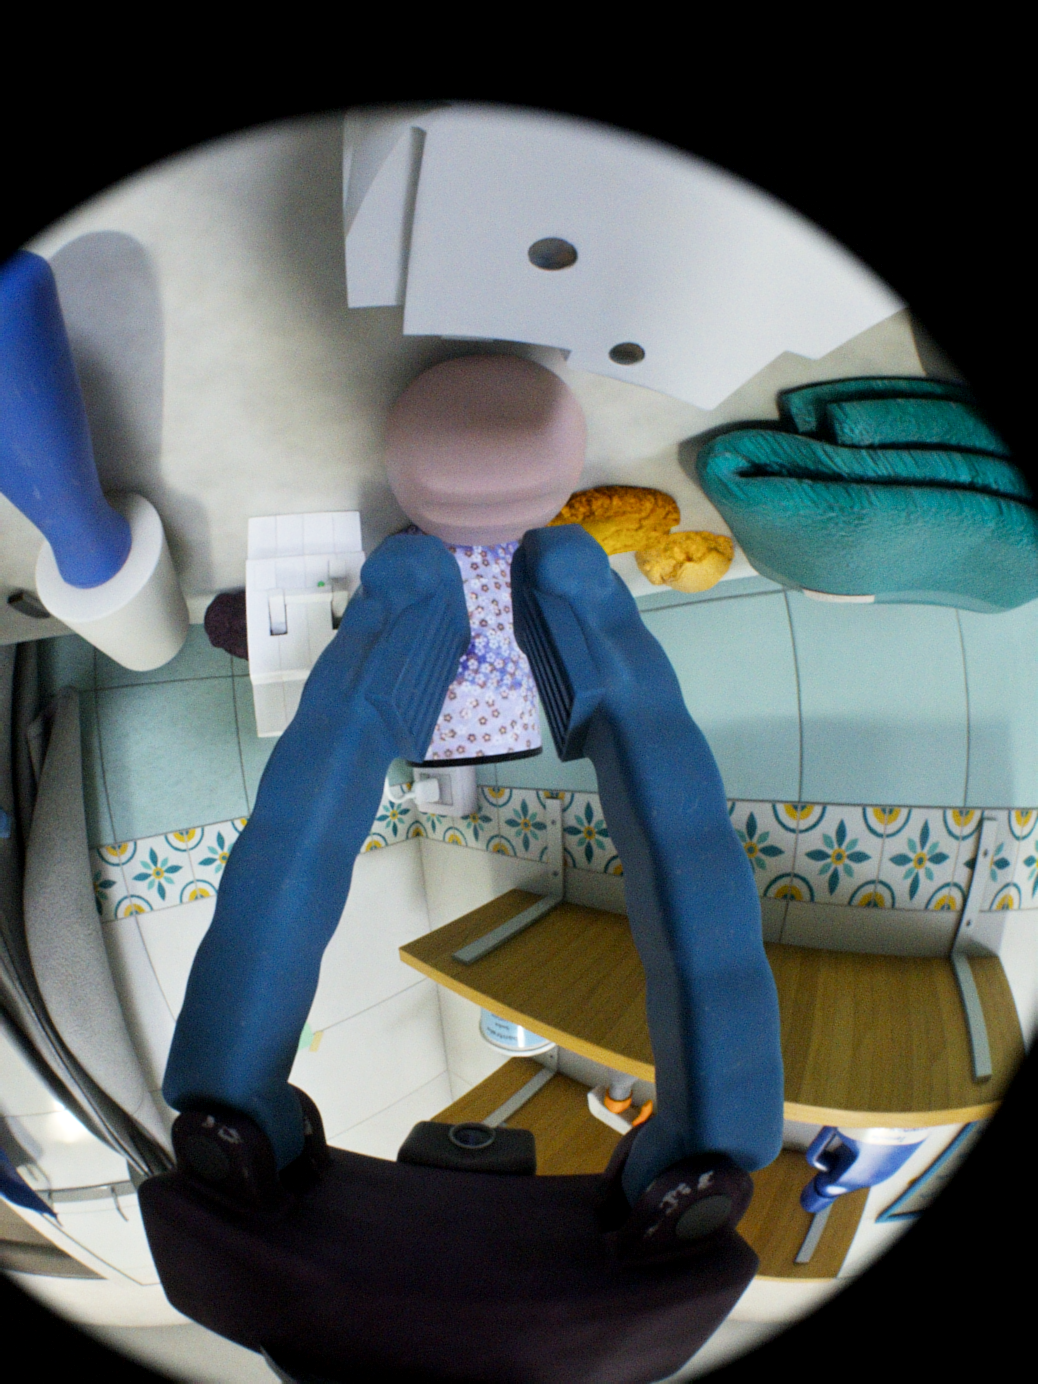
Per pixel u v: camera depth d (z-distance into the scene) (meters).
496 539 0.144
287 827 0.064
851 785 0.239
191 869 0.491
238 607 0.218
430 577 0.073
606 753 0.067
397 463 0.096
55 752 0.296
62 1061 0.230
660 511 0.145
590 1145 0.386
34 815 0.268
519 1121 0.462
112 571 0.096
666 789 0.054
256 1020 0.052
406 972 0.736
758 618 0.291
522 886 0.577
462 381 0.066
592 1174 0.052
